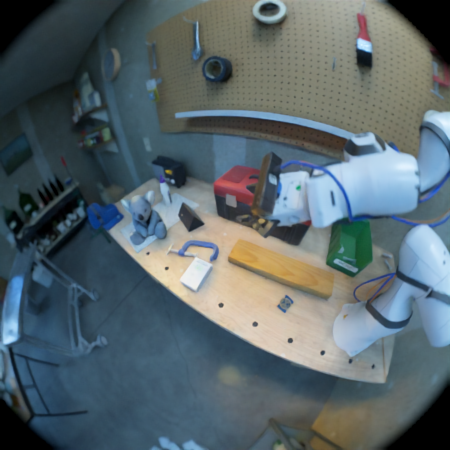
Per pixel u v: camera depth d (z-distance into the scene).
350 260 0.470
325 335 0.326
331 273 0.434
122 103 0.863
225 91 0.498
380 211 0.138
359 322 0.243
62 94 0.953
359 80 0.207
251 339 0.359
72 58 0.475
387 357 0.183
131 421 0.409
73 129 1.452
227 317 0.412
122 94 0.793
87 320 1.045
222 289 0.478
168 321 1.137
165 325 1.110
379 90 0.181
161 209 0.781
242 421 0.503
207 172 0.907
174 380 0.772
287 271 0.464
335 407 0.357
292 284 0.446
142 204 0.551
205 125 0.667
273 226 0.281
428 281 0.083
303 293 0.439
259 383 0.738
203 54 0.398
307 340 0.330
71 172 1.743
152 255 0.585
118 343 0.944
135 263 1.567
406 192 0.096
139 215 0.546
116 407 0.478
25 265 0.478
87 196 2.174
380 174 0.120
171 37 0.357
